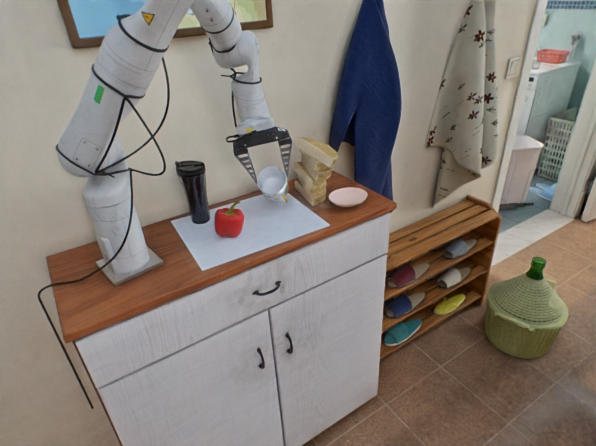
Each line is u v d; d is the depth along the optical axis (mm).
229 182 1264
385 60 1281
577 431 1591
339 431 1626
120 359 915
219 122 1167
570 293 2247
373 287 1342
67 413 1285
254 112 991
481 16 1462
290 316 1173
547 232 2757
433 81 1578
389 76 1309
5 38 844
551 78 3144
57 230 1047
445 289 1954
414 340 2007
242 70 1142
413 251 1679
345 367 1448
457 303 2096
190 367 1041
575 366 1843
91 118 752
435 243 1721
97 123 757
